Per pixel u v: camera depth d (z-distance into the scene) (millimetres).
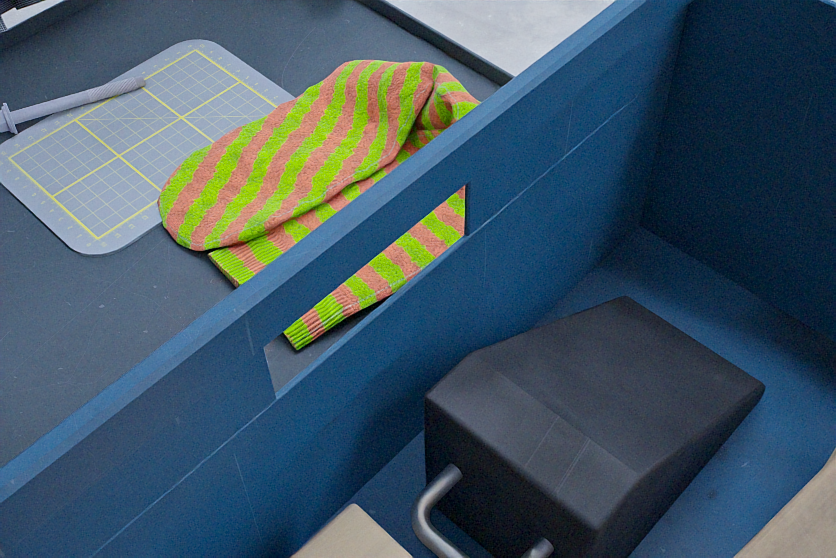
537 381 426
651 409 442
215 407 354
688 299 562
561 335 475
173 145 652
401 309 422
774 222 521
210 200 611
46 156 648
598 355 470
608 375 456
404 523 481
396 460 503
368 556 397
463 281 453
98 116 671
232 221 593
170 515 371
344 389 422
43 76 702
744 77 479
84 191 627
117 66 707
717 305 559
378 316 410
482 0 1906
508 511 423
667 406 450
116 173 637
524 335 460
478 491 433
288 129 645
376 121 641
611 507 382
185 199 608
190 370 325
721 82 491
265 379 370
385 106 631
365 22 732
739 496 487
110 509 339
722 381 496
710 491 489
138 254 597
